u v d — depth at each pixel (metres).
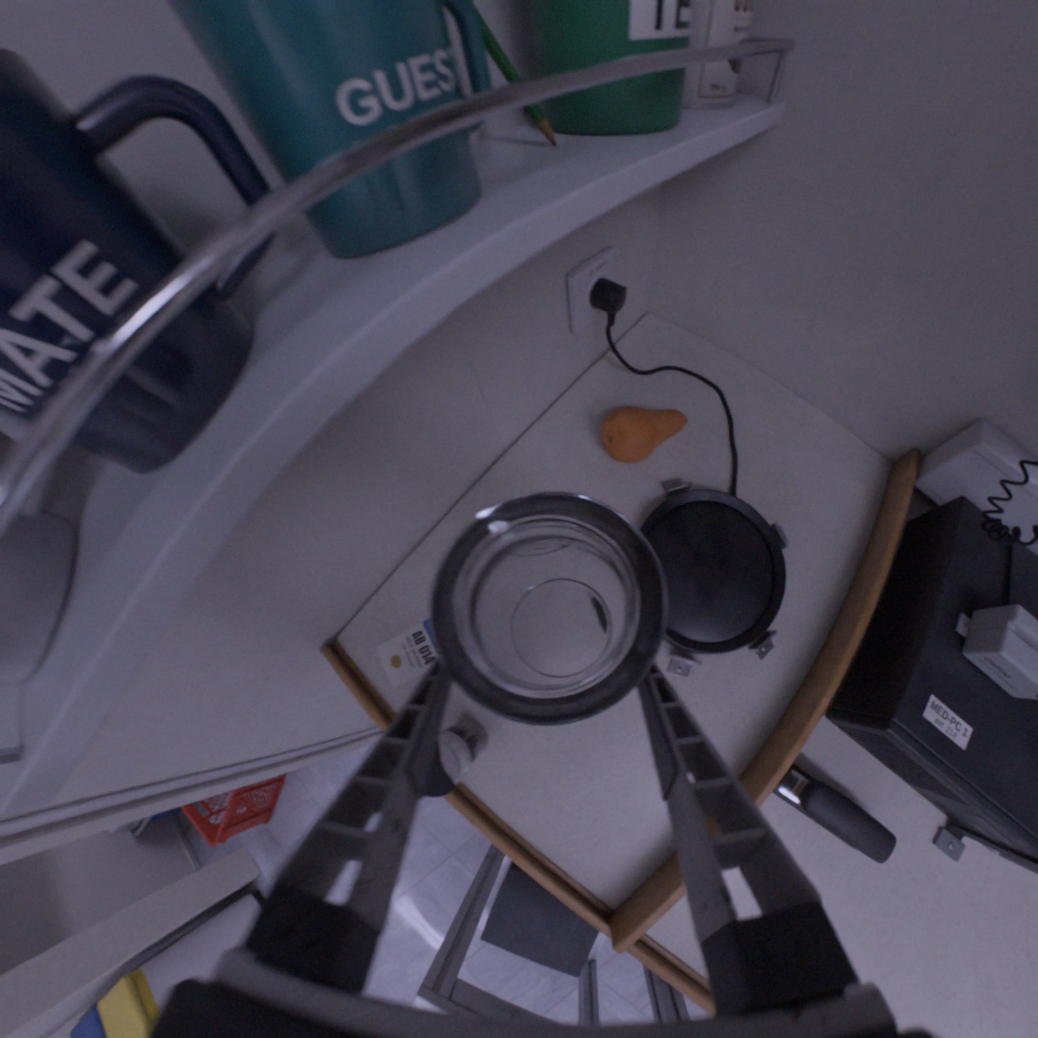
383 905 0.050
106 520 0.089
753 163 0.238
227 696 0.296
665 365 0.475
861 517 0.345
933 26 0.086
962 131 0.113
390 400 0.272
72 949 0.326
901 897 0.178
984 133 0.105
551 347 0.396
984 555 0.213
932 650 0.200
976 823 0.157
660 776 0.079
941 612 0.209
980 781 0.148
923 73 0.106
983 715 0.166
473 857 0.822
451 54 0.066
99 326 0.051
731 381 0.449
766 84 0.174
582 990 0.467
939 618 0.207
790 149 0.205
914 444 0.316
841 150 0.177
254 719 0.357
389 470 0.322
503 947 0.533
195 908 0.585
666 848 0.260
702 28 0.117
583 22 0.091
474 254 0.101
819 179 0.208
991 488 0.230
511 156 0.140
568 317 0.381
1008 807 0.133
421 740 0.086
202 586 0.215
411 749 0.081
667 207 0.348
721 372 0.457
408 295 0.095
